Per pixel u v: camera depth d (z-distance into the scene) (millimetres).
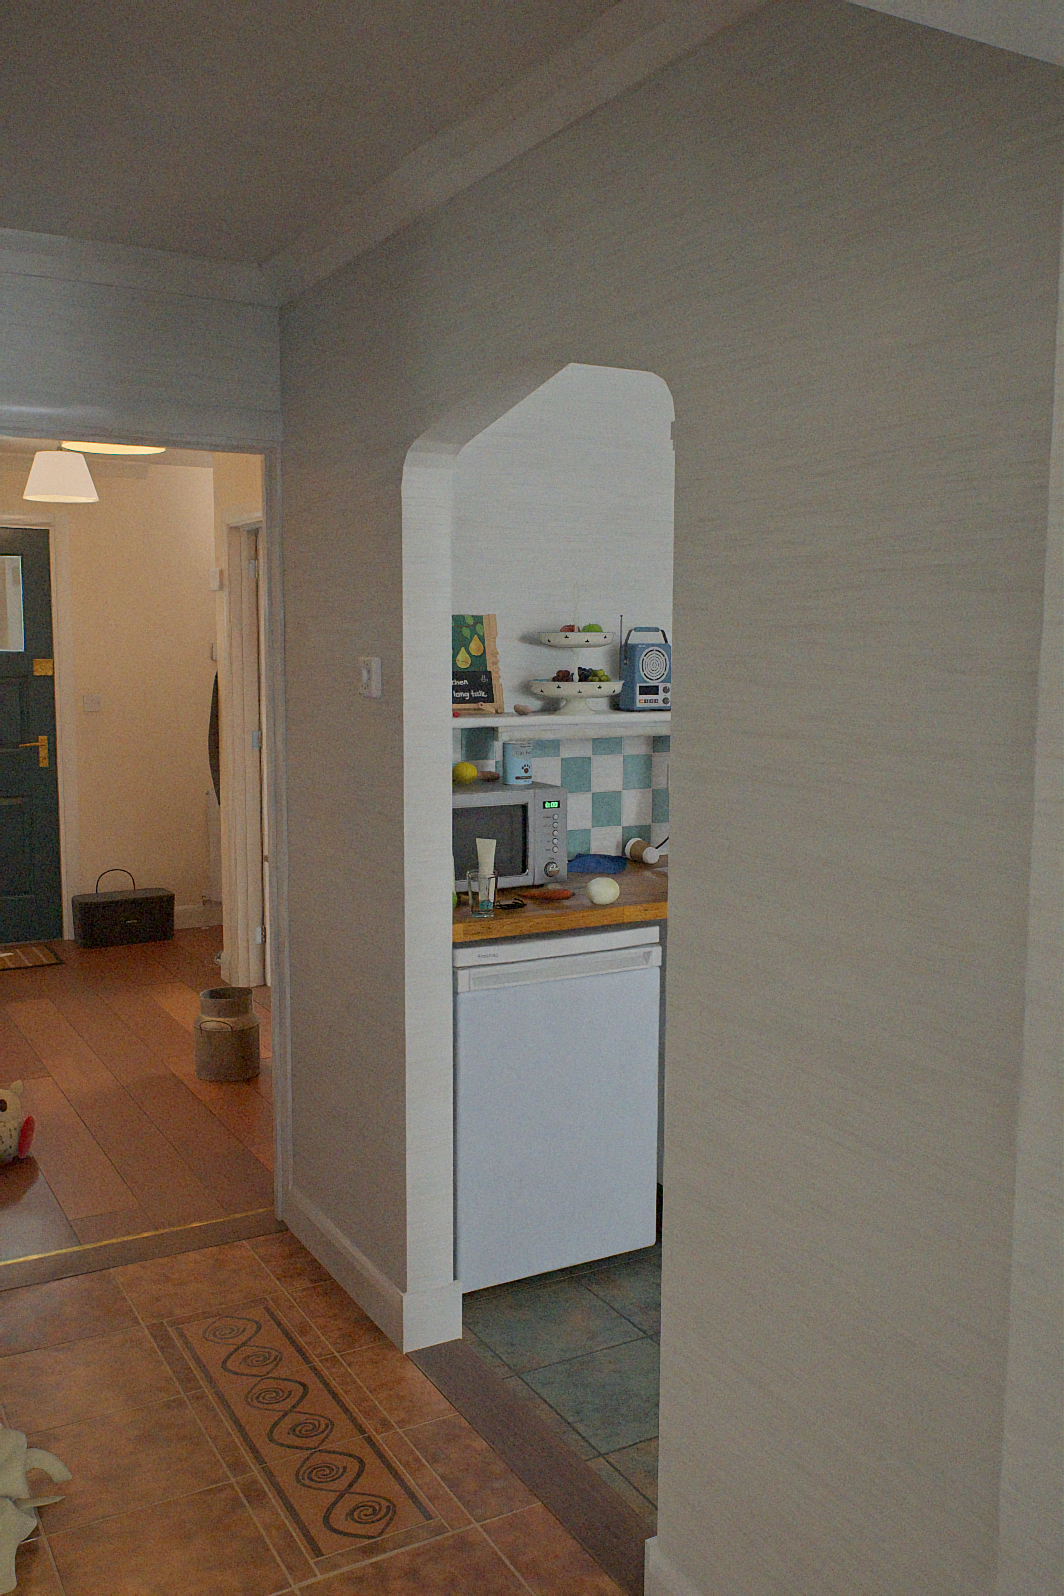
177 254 3151
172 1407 2779
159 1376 2895
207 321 3274
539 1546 2359
